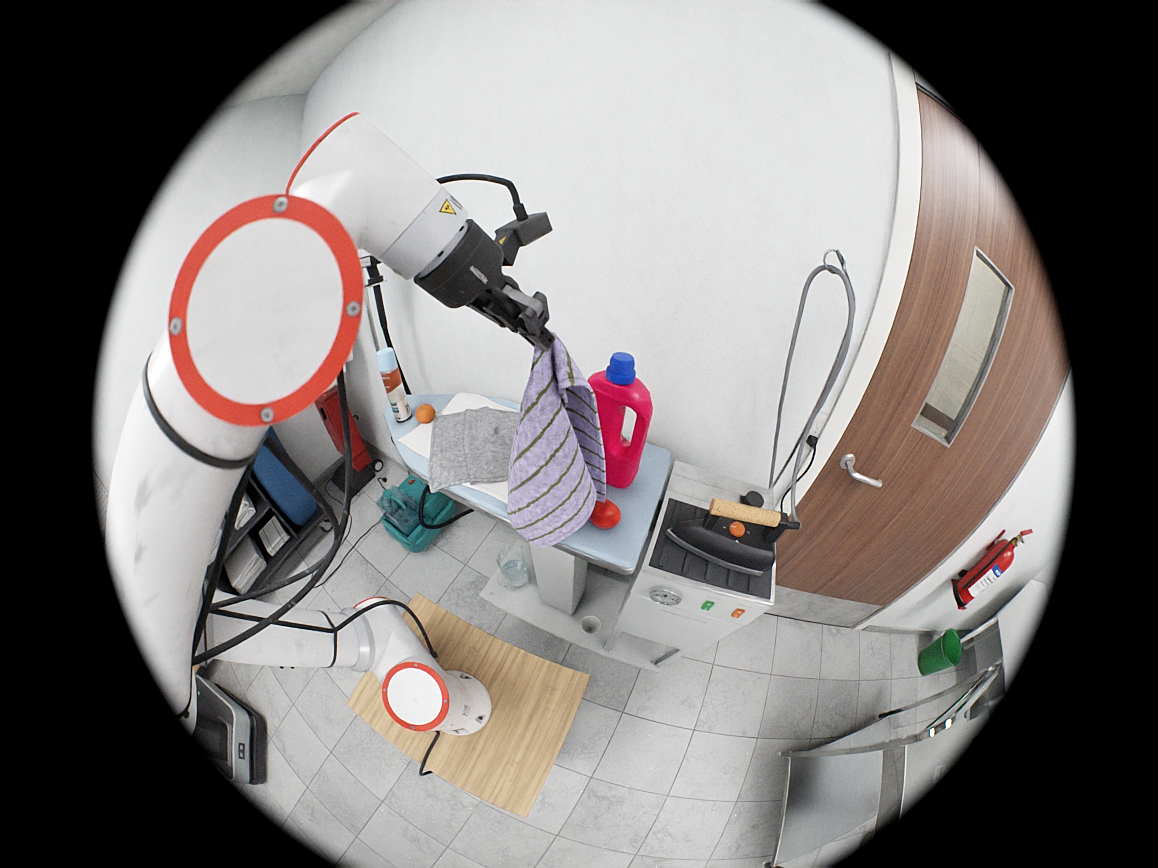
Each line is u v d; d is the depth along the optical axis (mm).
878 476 588
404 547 1409
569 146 473
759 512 476
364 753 510
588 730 806
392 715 242
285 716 449
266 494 982
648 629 733
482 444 745
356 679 787
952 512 456
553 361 379
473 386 1067
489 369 984
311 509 1231
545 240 650
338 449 1596
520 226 230
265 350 56
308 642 212
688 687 941
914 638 762
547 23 214
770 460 745
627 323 707
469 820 398
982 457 322
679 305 627
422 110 449
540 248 668
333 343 78
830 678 812
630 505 637
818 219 368
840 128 202
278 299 53
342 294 73
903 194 204
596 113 398
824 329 496
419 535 1312
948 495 452
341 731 549
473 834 342
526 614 1191
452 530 1540
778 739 648
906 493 552
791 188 357
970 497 388
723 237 493
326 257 61
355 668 277
